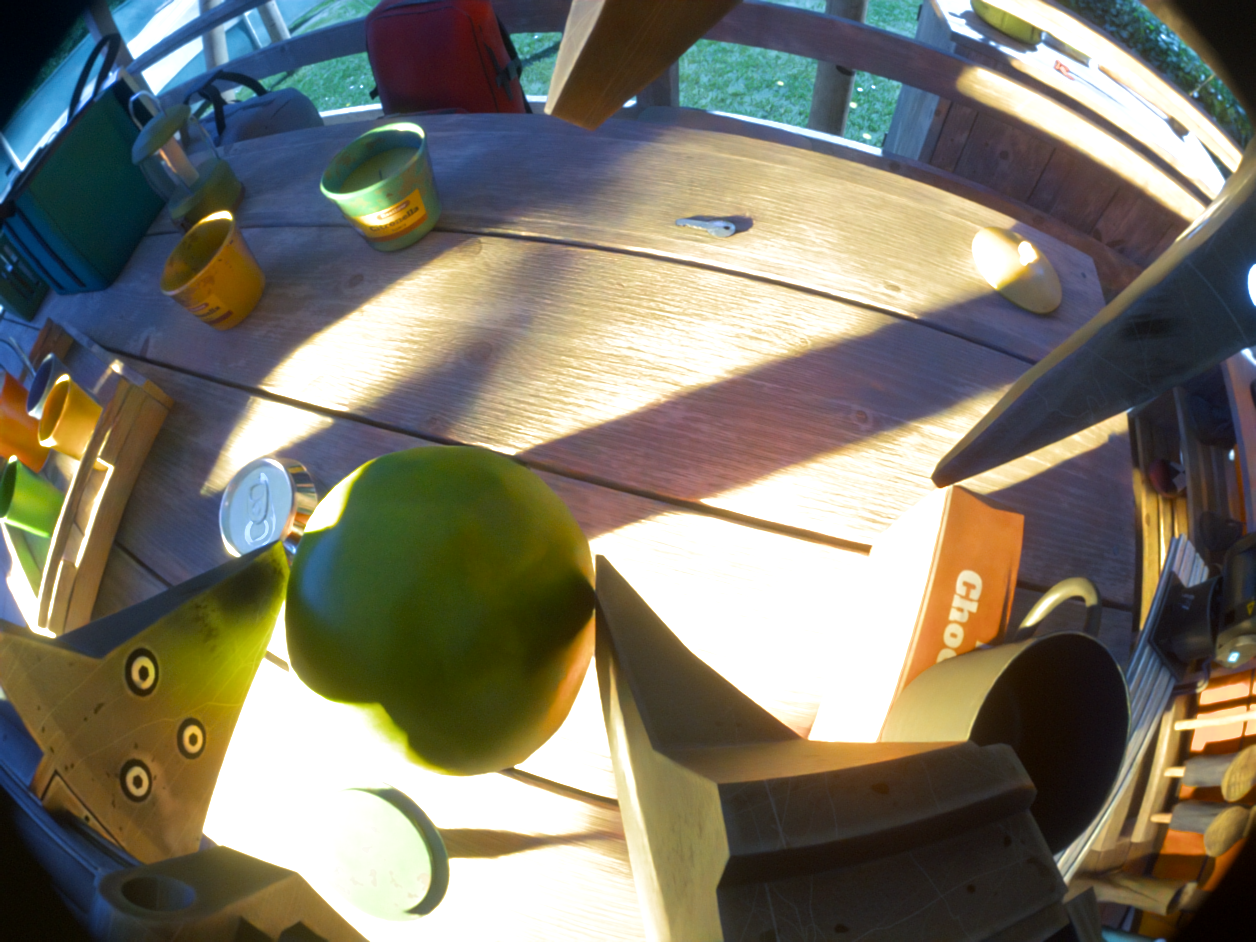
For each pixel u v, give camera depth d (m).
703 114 0.805
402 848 0.255
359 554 0.087
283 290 0.460
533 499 0.104
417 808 0.269
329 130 0.568
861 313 0.409
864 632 0.285
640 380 0.397
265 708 0.323
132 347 0.466
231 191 0.502
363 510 0.091
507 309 0.426
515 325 0.420
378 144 0.424
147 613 0.065
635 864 0.070
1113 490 0.343
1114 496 0.341
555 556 0.101
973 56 0.672
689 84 1.700
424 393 0.404
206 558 0.365
